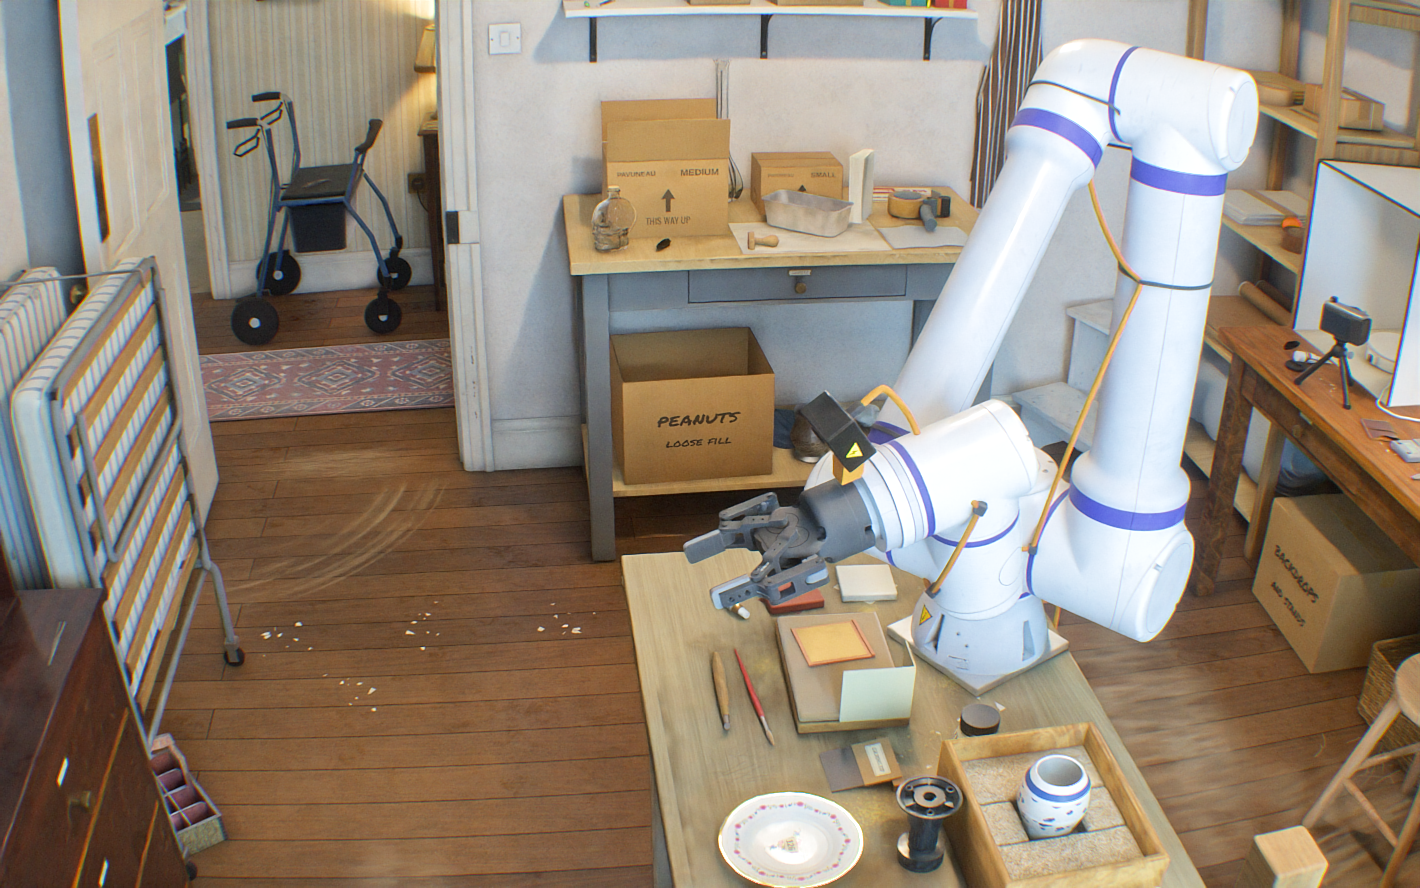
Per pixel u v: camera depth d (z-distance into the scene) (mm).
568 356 3856
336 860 2462
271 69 4919
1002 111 3674
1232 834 2534
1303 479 3566
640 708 2957
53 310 2456
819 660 1784
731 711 1732
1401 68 3131
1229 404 3128
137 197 2987
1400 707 2232
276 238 5255
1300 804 2601
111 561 2106
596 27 3415
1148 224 1421
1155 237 1420
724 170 3213
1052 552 1638
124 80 2829
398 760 2758
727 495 3852
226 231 5201
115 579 2213
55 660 1786
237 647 3000
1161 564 1558
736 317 3877
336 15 4864
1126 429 1526
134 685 2262
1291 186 3832
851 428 1167
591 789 2702
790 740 1678
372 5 4872
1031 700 1750
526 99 3484
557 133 3542
